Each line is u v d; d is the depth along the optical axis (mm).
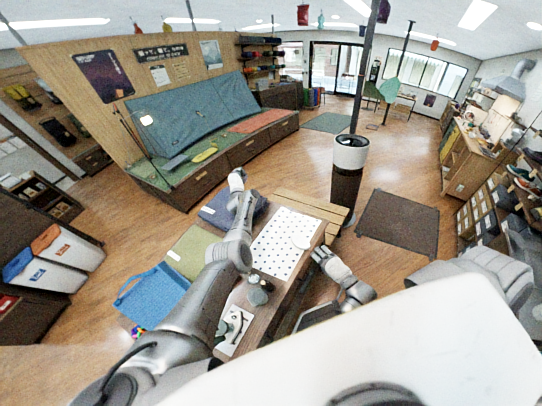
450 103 3884
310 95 3617
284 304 677
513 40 1163
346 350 90
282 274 654
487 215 1397
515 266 171
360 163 1151
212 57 1634
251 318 527
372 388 75
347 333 97
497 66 2161
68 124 1105
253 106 2411
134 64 859
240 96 2143
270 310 563
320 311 1052
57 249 601
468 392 74
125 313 311
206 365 108
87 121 756
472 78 3505
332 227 1241
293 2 1357
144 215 1497
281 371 77
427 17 1431
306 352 86
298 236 731
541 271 741
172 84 1408
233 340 455
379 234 1792
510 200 1203
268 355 82
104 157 1818
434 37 2396
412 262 1644
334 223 1267
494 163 1628
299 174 2225
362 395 67
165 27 1101
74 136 1239
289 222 807
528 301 622
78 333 589
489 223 1330
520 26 804
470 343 96
